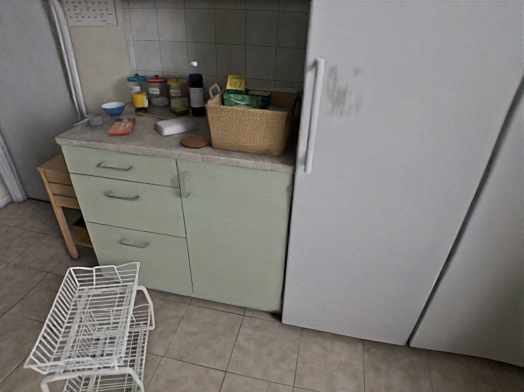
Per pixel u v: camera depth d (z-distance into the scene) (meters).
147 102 1.502
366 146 0.991
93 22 1.566
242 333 1.522
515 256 1.081
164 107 1.604
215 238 1.356
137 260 1.537
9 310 1.559
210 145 1.206
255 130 1.098
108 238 1.498
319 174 1.074
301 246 1.255
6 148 2.223
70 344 1.079
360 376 1.356
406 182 1.026
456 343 1.365
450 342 1.369
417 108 0.903
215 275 1.478
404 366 1.395
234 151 1.166
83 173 1.319
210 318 1.589
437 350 1.414
